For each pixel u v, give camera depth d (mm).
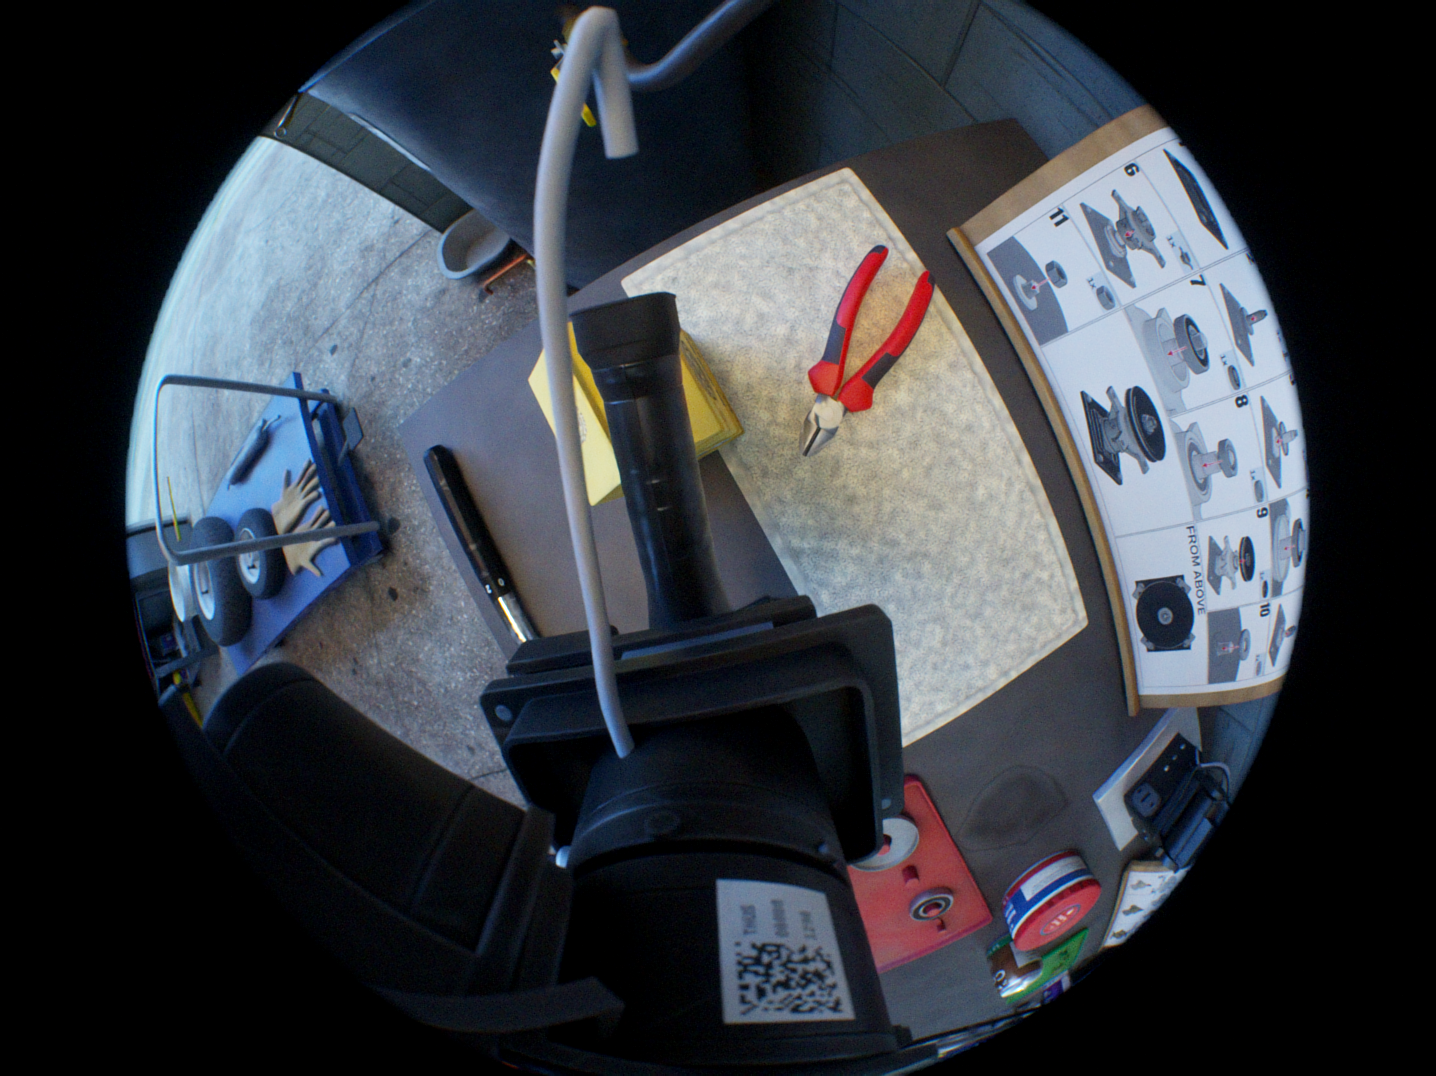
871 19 367
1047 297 298
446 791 54
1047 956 375
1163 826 255
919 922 392
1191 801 262
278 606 1130
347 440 1114
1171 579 285
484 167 461
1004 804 378
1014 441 351
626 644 139
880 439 361
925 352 353
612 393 143
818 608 374
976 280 336
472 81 289
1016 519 356
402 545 1359
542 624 400
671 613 165
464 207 1166
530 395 386
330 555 1086
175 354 1520
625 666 124
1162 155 130
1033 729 370
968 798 380
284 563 1089
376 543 1244
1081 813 371
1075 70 175
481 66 271
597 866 73
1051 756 370
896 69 429
